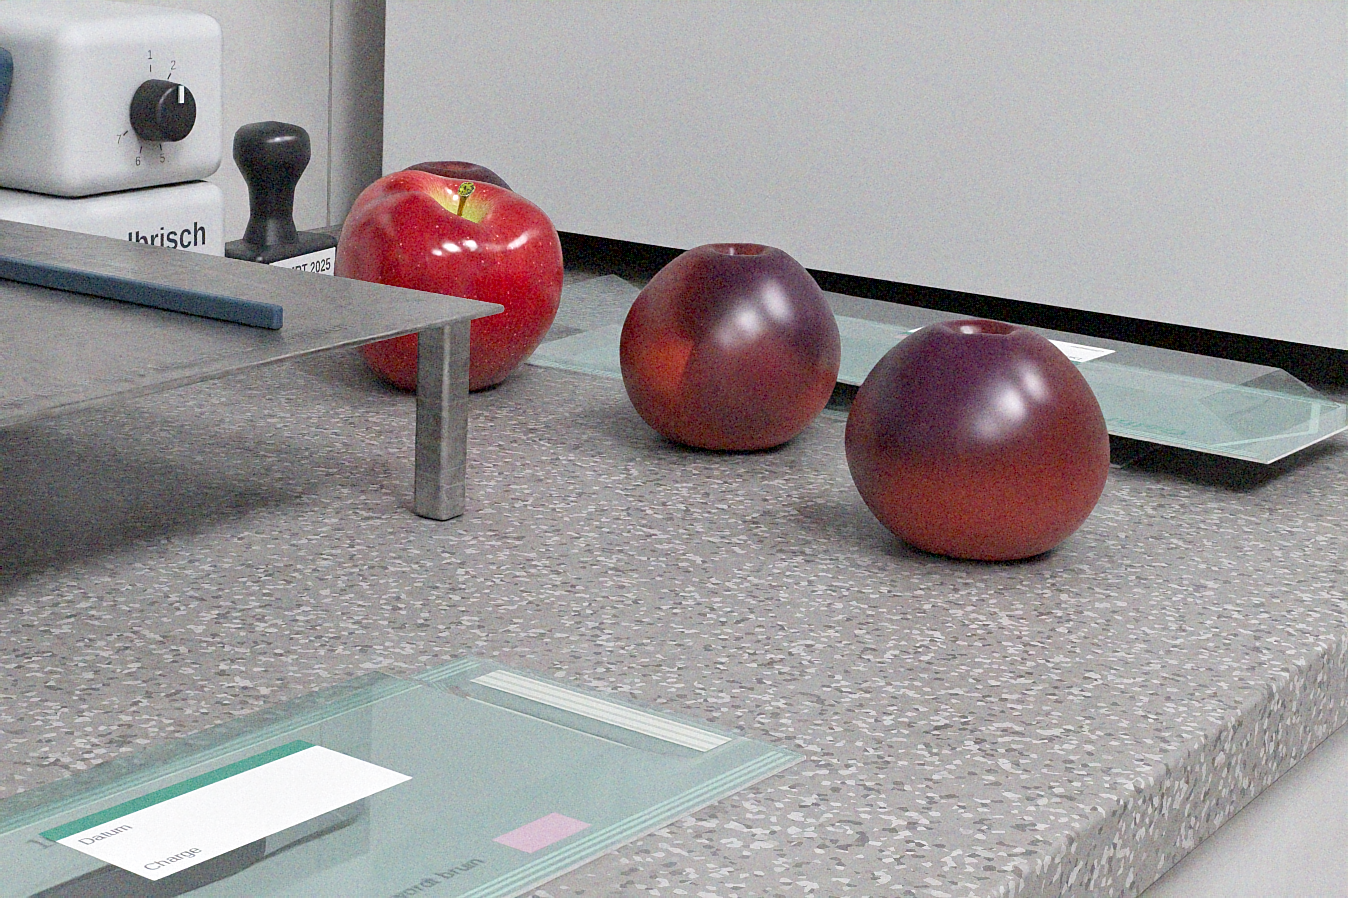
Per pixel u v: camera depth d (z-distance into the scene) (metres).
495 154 1.165
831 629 0.676
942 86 1.040
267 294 0.751
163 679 0.615
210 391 0.907
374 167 1.273
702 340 0.827
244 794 0.512
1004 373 0.722
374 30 1.255
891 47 1.049
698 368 0.828
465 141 1.173
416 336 0.890
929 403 0.722
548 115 1.146
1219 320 0.995
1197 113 0.985
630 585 0.706
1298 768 0.749
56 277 0.743
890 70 1.051
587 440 0.863
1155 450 0.886
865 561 0.739
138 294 0.726
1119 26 0.995
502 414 0.894
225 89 1.173
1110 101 1.003
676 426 0.843
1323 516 0.811
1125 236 1.010
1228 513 0.809
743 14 1.083
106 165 0.915
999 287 1.043
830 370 0.847
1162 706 0.629
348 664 0.631
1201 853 0.686
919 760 0.585
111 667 0.621
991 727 0.609
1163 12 0.985
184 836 0.490
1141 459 0.873
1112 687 0.641
